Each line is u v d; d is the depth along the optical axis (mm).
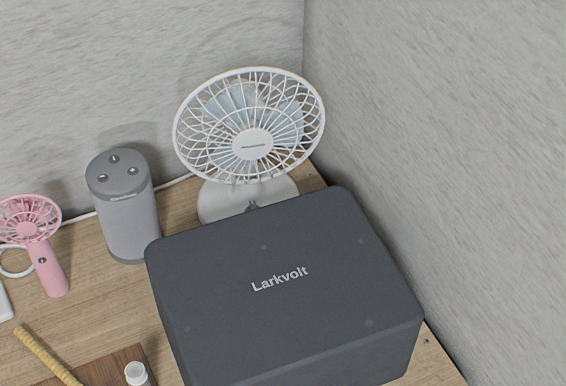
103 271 1010
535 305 716
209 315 797
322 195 898
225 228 869
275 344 773
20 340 945
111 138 997
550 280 676
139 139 1023
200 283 822
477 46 646
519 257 712
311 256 842
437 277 900
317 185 1099
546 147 610
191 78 978
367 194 1008
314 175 1111
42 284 965
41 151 959
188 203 1082
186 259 843
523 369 783
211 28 928
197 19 907
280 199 1042
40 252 900
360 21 835
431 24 702
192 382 750
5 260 1025
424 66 744
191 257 844
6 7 777
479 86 668
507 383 828
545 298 695
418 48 742
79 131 962
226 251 849
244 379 749
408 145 843
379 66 835
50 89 889
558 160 601
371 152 945
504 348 806
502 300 773
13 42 815
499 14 599
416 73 765
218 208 1034
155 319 962
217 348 772
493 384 862
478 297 821
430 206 849
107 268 1013
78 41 854
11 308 962
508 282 749
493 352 834
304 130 1143
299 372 771
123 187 887
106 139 995
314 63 1007
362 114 927
